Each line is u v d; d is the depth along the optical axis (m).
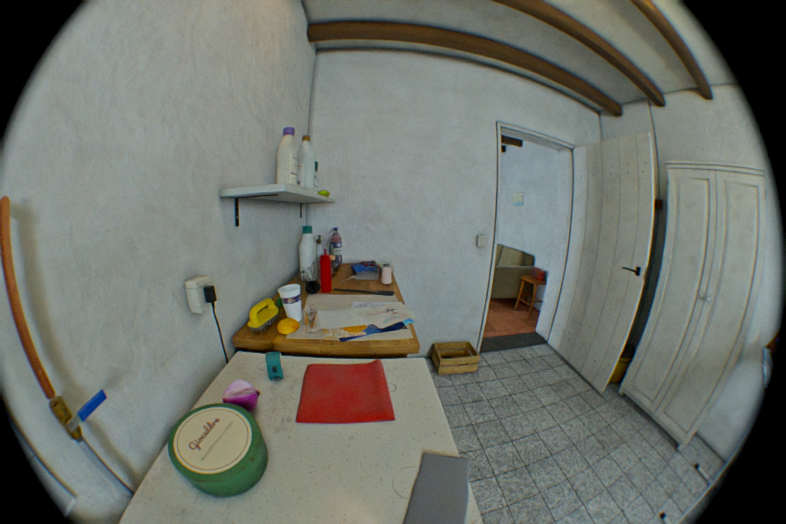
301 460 0.297
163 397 0.316
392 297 1.050
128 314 0.263
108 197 0.204
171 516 0.111
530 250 3.147
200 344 0.490
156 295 0.347
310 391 0.466
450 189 1.646
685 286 0.649
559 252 1.995
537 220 2.940
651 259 1.168
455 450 0.325
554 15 0.533
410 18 0.958
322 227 1.665
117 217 0.233
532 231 3.079
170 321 0.385
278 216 1.088
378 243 1.716
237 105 0.567
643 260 0.946
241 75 0.531
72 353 0.119
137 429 0.213
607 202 1.267
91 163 0.148
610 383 1.266
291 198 0.930
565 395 1.304
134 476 0.147
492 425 1.187
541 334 2.229
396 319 0.829
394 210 1.664
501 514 0.600
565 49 0.846
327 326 0.758
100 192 0.183
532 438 1.017
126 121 0.195
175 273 0.411
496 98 1.462
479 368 1.793
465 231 1.729
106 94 0.122
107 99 0.129
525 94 1.447
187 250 0.454
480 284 1.845
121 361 0.226
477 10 0.777
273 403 0.420
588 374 1.382
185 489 0.171
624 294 1.121
